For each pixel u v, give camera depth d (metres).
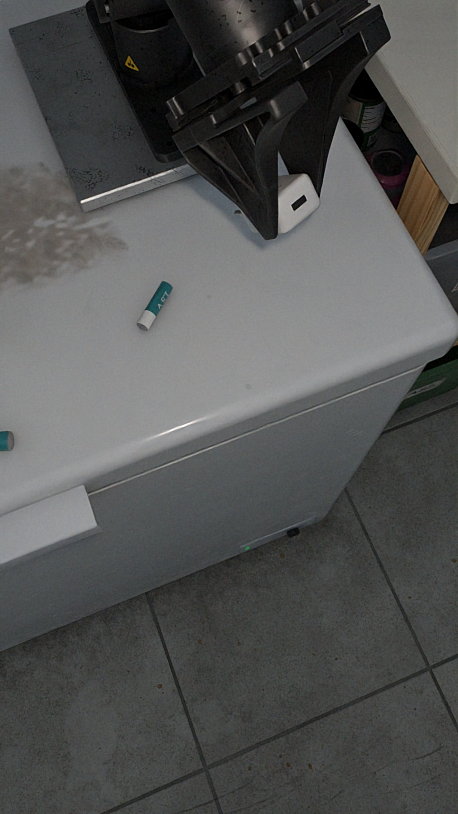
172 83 0.579
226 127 0.334
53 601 0.929
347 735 1.175
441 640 1.230
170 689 1.206
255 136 0.338
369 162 1.031
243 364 0.508
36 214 0.559
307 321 0.520
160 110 0.562
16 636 1.098
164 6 0.484
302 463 0.741
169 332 0.518
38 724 1.188
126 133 0.567
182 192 0.566
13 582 0.722
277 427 0.571
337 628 1.240
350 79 0.351
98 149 0.561
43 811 1.139
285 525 1.137
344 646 1.228
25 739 1.179
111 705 1.197
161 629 1.243
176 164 0.554
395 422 1.385
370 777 1.151
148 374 0.506
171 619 1.249
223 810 1.136
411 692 1.199
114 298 0.530
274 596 1.262
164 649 1.232
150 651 1.229
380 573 1.275
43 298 0.531
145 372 0.506
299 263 0.539
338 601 1.257
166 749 1.171
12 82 0.614
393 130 1.076
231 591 1.266
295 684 1.206
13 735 1.182
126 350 0.513
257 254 0.543
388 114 1.054
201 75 0.576
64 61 0.597
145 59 0.541
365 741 1.171
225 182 0.398
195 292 0.531
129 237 0.551
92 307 0.527
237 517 0.890
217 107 0.381
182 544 0.915
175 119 0.365
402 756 1.162
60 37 0.608
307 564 1.283
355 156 0.578
